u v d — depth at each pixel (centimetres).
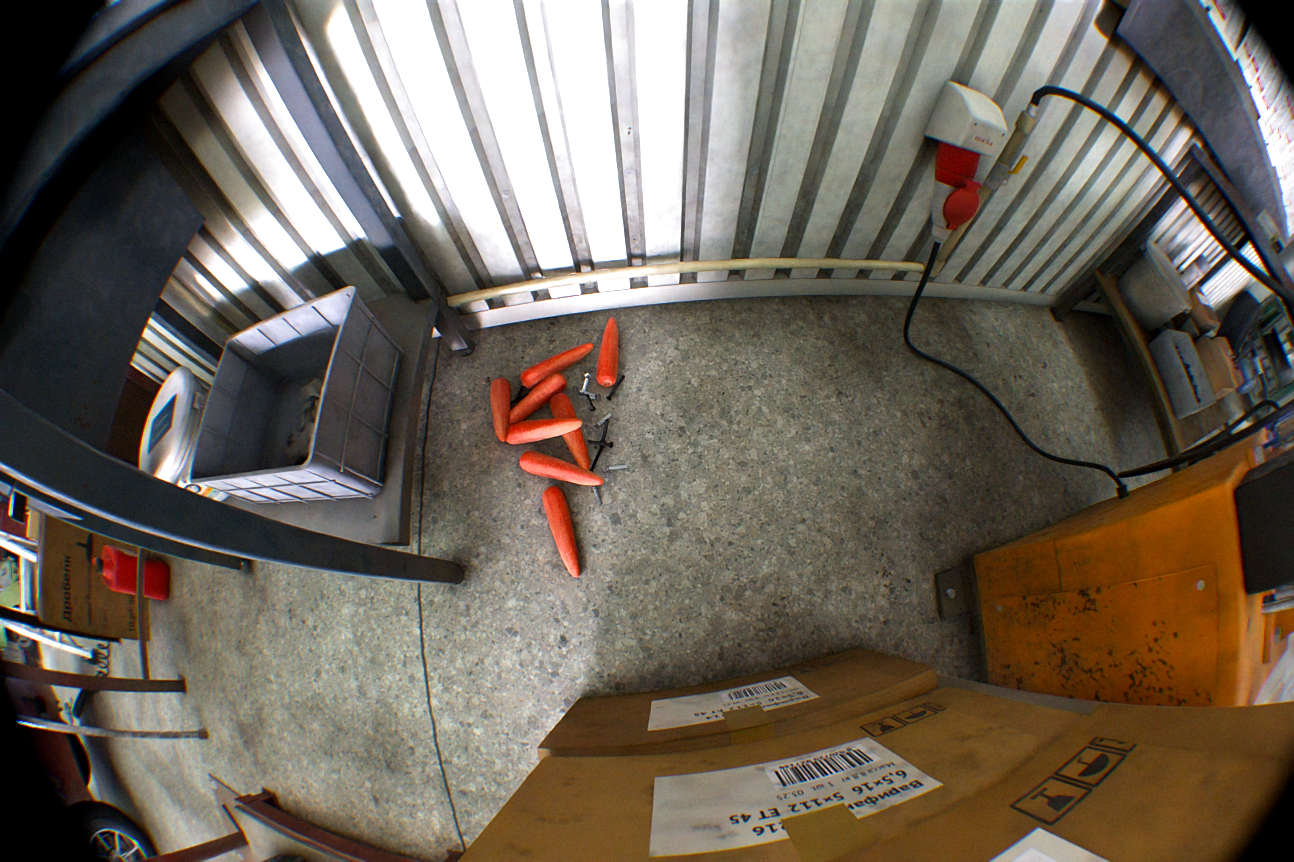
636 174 55.2
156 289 21.1
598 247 67.4
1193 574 15.8
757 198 61.3
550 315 83.0
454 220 56.6
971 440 73.6
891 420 75.1
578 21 30.0
